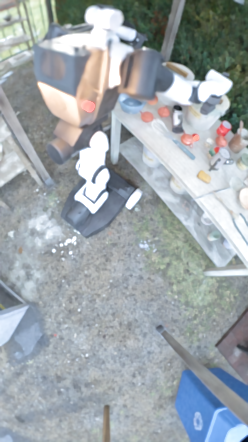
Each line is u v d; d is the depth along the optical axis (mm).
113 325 1474
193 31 998
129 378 1338
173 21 885
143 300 1558
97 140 796
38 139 1931
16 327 1374
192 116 1114
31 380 1237
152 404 1264
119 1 1141
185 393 1168
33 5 3672
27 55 1998
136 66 434
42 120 2019
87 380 1301
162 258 1678
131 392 1295
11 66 1965
